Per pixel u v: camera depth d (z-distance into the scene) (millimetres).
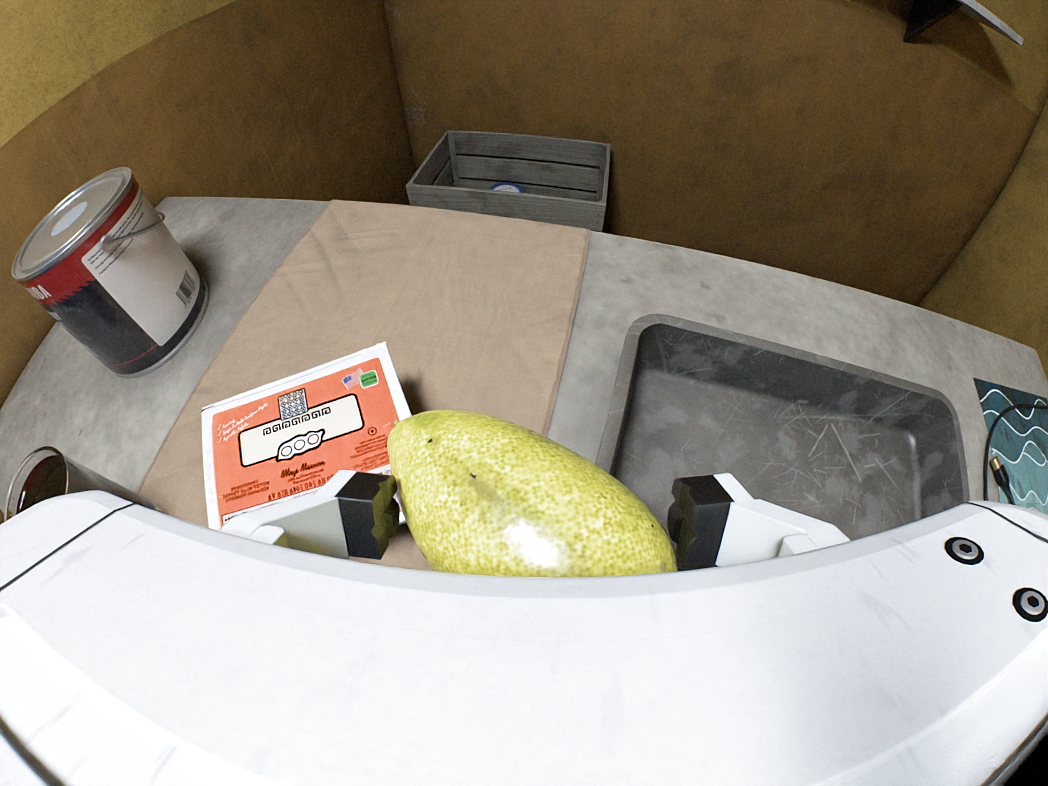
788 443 252
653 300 346
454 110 1224
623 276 365
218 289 395
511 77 1085
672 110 1019
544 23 925
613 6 834
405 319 350
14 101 254
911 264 1040
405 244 409
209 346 348
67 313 247
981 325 768
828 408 258
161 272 311
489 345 328
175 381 326
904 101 678
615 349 319
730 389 282
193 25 479
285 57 713
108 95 391
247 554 52
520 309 348
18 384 333
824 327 314
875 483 219
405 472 104
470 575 53
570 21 902
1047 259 461
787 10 669
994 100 482
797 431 256
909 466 219
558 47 973
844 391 243
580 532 79
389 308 358
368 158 1144
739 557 74
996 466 187
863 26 595
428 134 1323
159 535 52
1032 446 185
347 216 446
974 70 471
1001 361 256
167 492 259
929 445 210
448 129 1288
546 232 405
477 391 304
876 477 221
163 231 319
